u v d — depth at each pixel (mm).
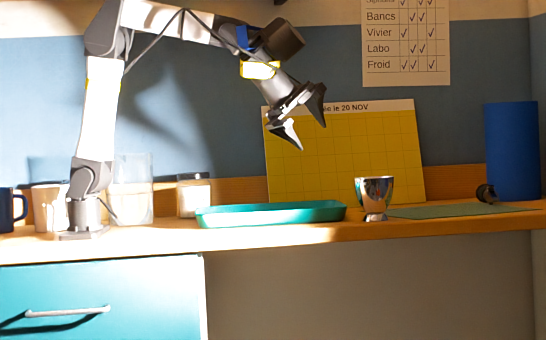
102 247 1948
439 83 2531
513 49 2553
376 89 2513
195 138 2461
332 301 2507
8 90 2402
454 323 2548
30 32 2403
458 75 2538
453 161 2544
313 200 2301
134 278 1966
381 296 2522
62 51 2414
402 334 2532
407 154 2483
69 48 2416
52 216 2192
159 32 2016
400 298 2528
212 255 2465
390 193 2067
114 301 1962
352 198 2442
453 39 2533
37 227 2204
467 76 2541
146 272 1968
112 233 2098
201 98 2460
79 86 2422
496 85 2551
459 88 2539
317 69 2493
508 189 2377
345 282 2509
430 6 2521
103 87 2041
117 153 2439
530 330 2573
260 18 2470
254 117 2478
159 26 2010
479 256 2549
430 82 2528
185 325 1981
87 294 1955
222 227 2082
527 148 2371
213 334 2473
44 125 2415
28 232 2220
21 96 2406
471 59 2540
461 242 2542
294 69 2485
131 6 2012
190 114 2458
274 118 2040
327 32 2492
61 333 1952
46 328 1948
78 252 1942
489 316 2558
